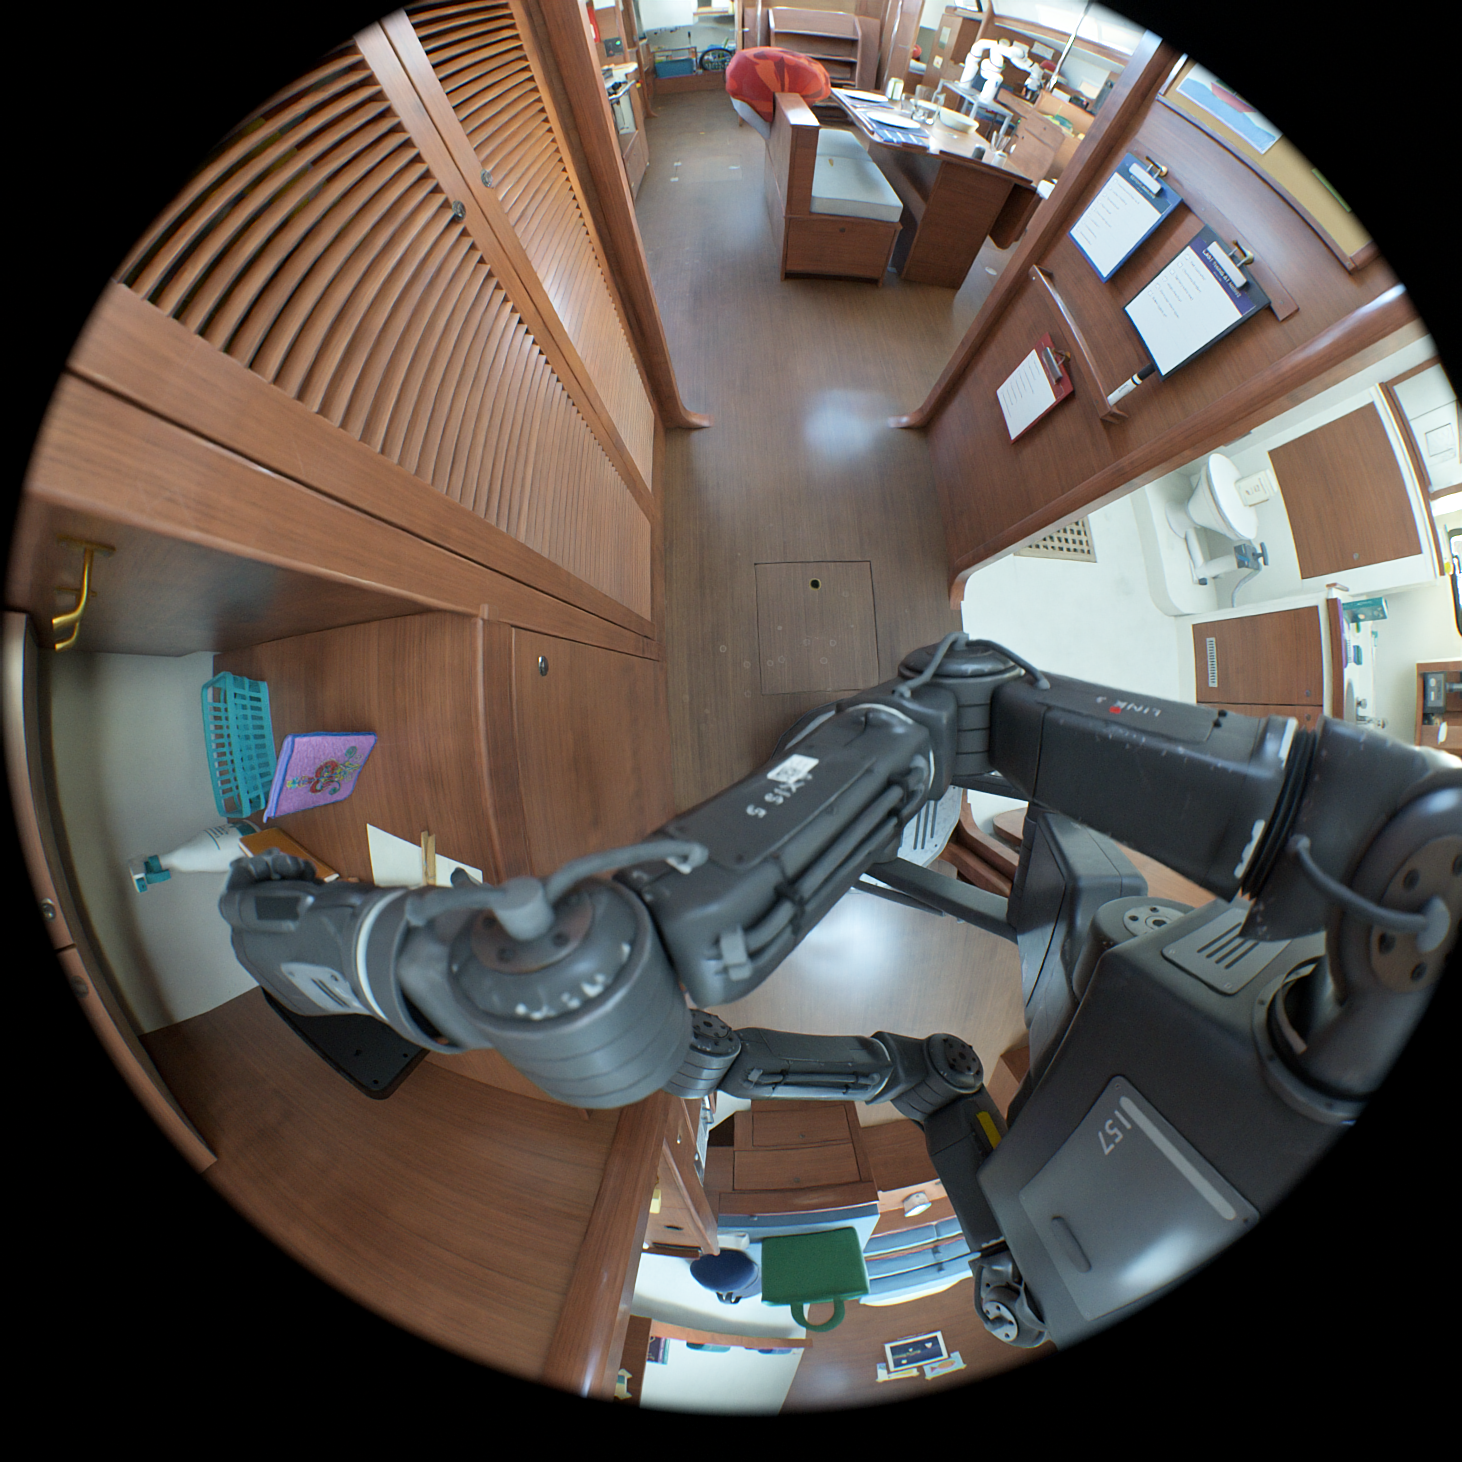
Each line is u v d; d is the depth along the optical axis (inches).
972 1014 47.05
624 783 29.81
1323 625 19.54
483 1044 3.40
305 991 2.71
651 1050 3.25
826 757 7.63
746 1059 9.22
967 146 23.43
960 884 28.58
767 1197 25.56
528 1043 2.47
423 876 12.50
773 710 48.64
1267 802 2.87
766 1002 47.17
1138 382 14.78
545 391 16.75
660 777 41.80
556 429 19.03
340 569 6.80
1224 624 38.35
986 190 27.82
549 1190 6.79
